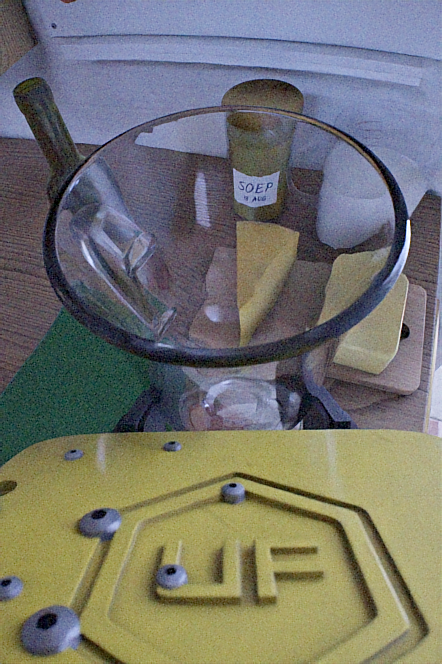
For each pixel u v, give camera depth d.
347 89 0.430
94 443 0.079
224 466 0.067
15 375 0.433
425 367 0.390
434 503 0.055
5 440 0.397
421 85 0.394
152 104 0.535
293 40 0.388
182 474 0.065
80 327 0.455
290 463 0.068
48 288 0.489
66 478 0.066
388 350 0.342
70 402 0.411
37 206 0.568
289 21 0.371
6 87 0.581
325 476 0.063
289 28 0.377
